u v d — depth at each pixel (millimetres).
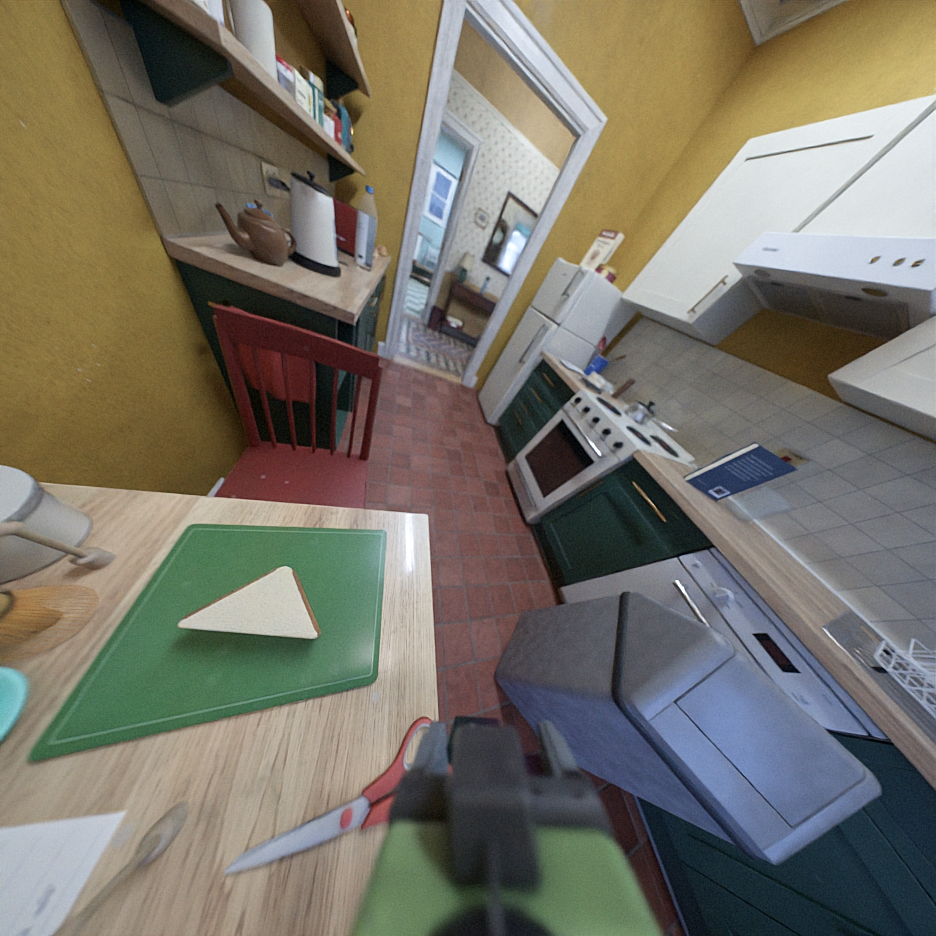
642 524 945
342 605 307
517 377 1933
